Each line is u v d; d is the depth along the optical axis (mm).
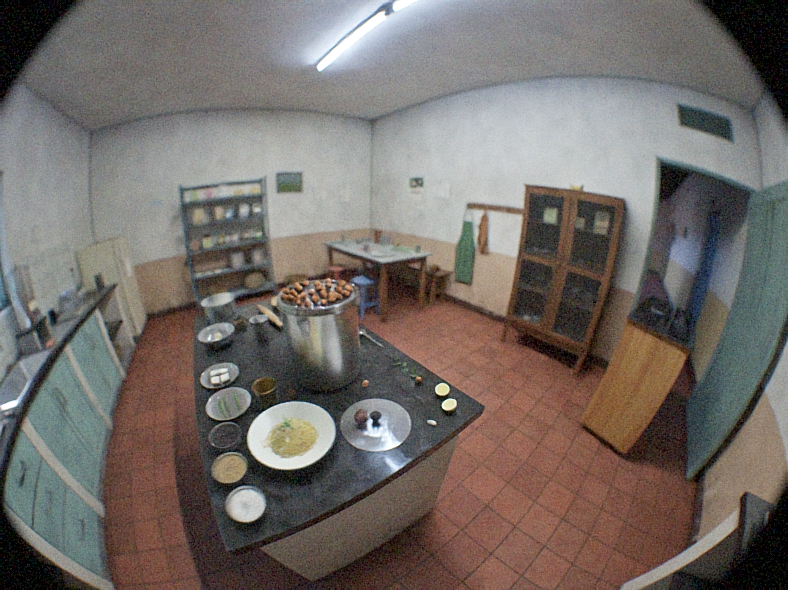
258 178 3224
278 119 3030
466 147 2737
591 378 1916
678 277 3387
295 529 381
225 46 1149
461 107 2578
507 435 1469
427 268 3529
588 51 970
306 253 4127
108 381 1288
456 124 2726
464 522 953
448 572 711
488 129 2427
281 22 1045
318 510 422
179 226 2743
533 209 2141
